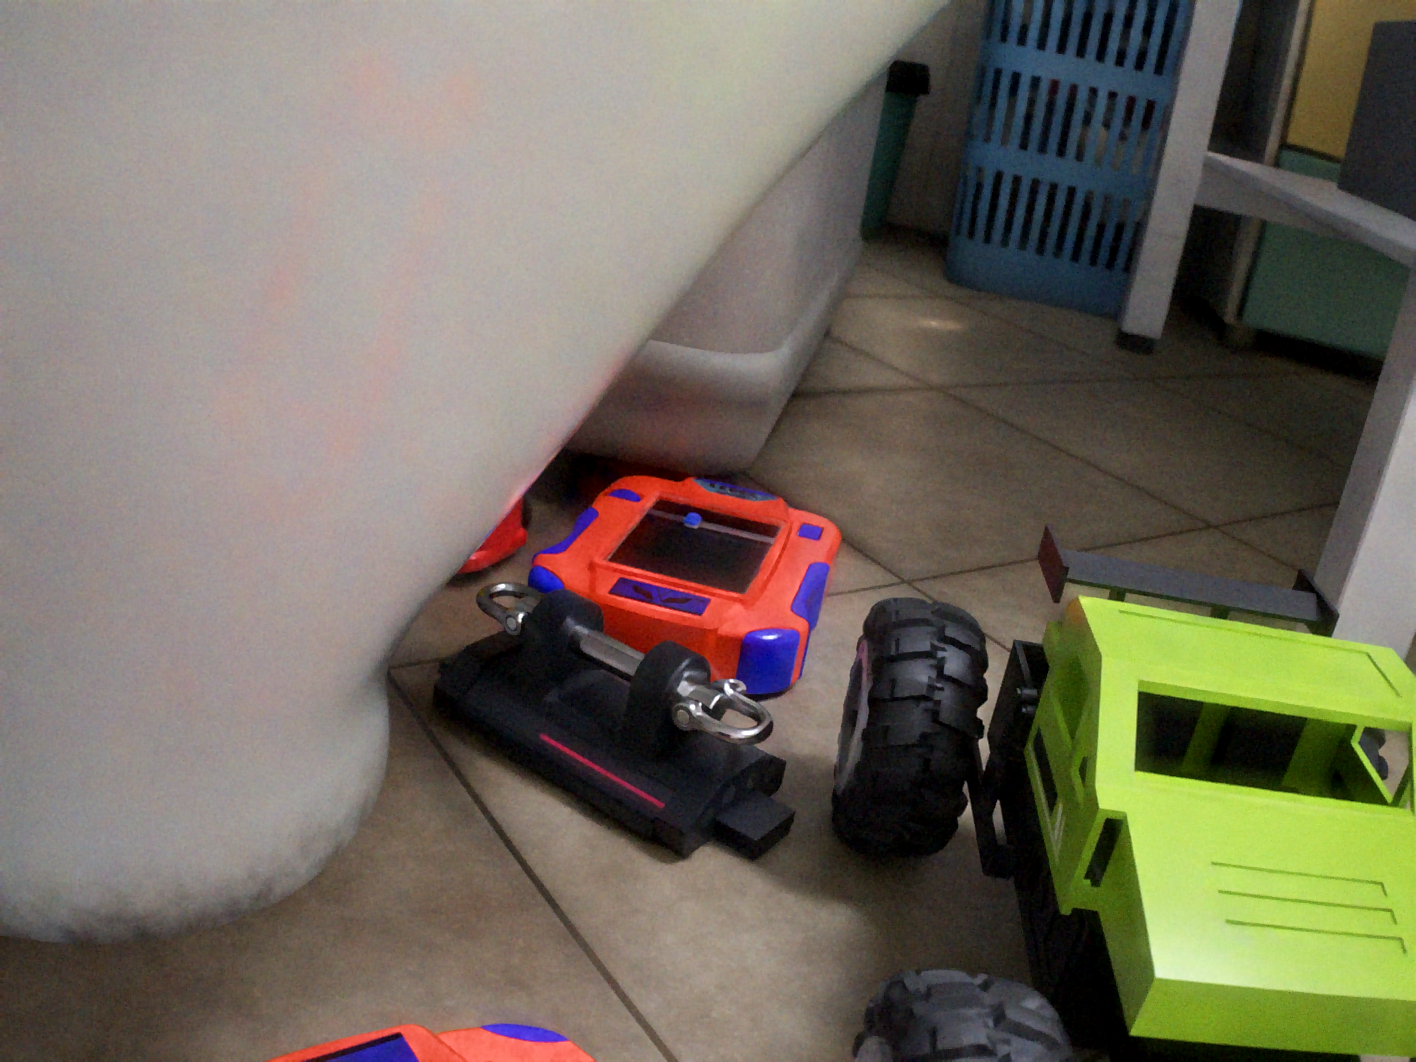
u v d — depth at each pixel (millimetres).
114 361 253
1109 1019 314
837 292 949
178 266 238
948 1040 250
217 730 343
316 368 263
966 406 1049
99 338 248
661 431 687
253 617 316
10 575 295
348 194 232
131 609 304
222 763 353
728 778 450
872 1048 277
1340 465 1074
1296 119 1364
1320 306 1433
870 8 248
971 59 1821
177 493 280
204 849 361
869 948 413
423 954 379
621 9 217
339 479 289
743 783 461
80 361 252
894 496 821
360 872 410
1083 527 821
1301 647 342
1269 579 784
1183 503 900
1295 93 1359
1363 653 344
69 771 335
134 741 334
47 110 211
